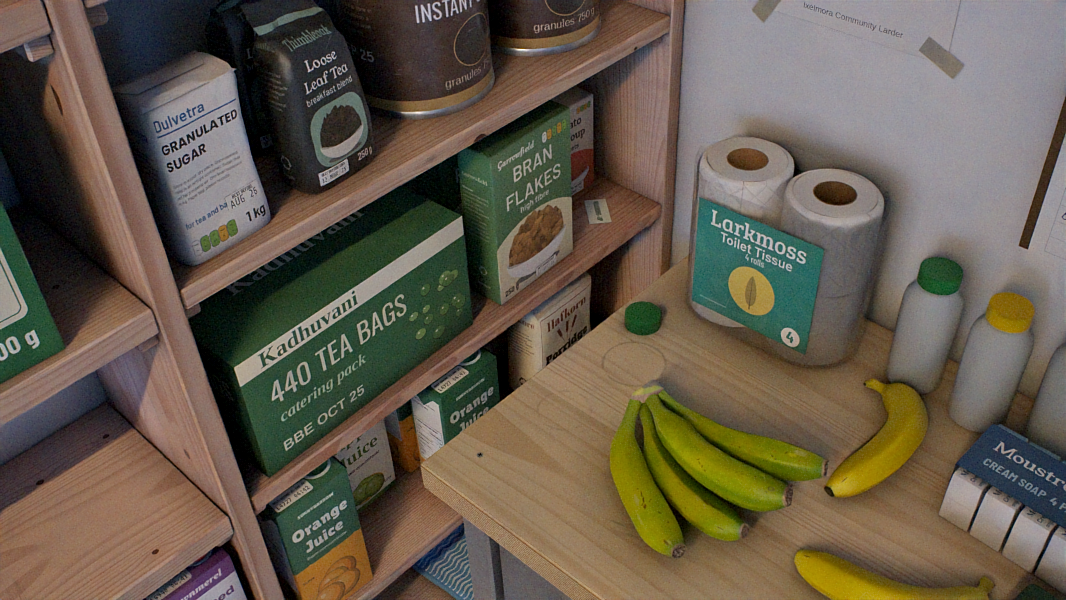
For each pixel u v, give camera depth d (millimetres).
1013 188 1002
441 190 1155
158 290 795
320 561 1122
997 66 951
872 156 1099
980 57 958
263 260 864
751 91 1169
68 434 1054
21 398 744
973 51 960
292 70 834
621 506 1010
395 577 1231
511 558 1123
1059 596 909
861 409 1095
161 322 810
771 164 1098
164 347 833
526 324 1276
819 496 1009
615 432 1085
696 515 960
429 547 1259
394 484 1322
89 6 658
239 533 986
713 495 976
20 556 937
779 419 1089
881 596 875
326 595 1158
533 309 1267
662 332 1201
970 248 1071
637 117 1279
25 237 880
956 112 1004
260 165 952
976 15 940
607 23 1150
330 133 885
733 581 939
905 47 1006
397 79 977
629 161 1330
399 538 1256
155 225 768
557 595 1089
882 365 1144
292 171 897
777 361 1156
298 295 976
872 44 1031
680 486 983
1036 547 908
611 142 1335
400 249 1025
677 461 991
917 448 1050
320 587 1143
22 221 899
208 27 896
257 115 935
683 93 1243
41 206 886
